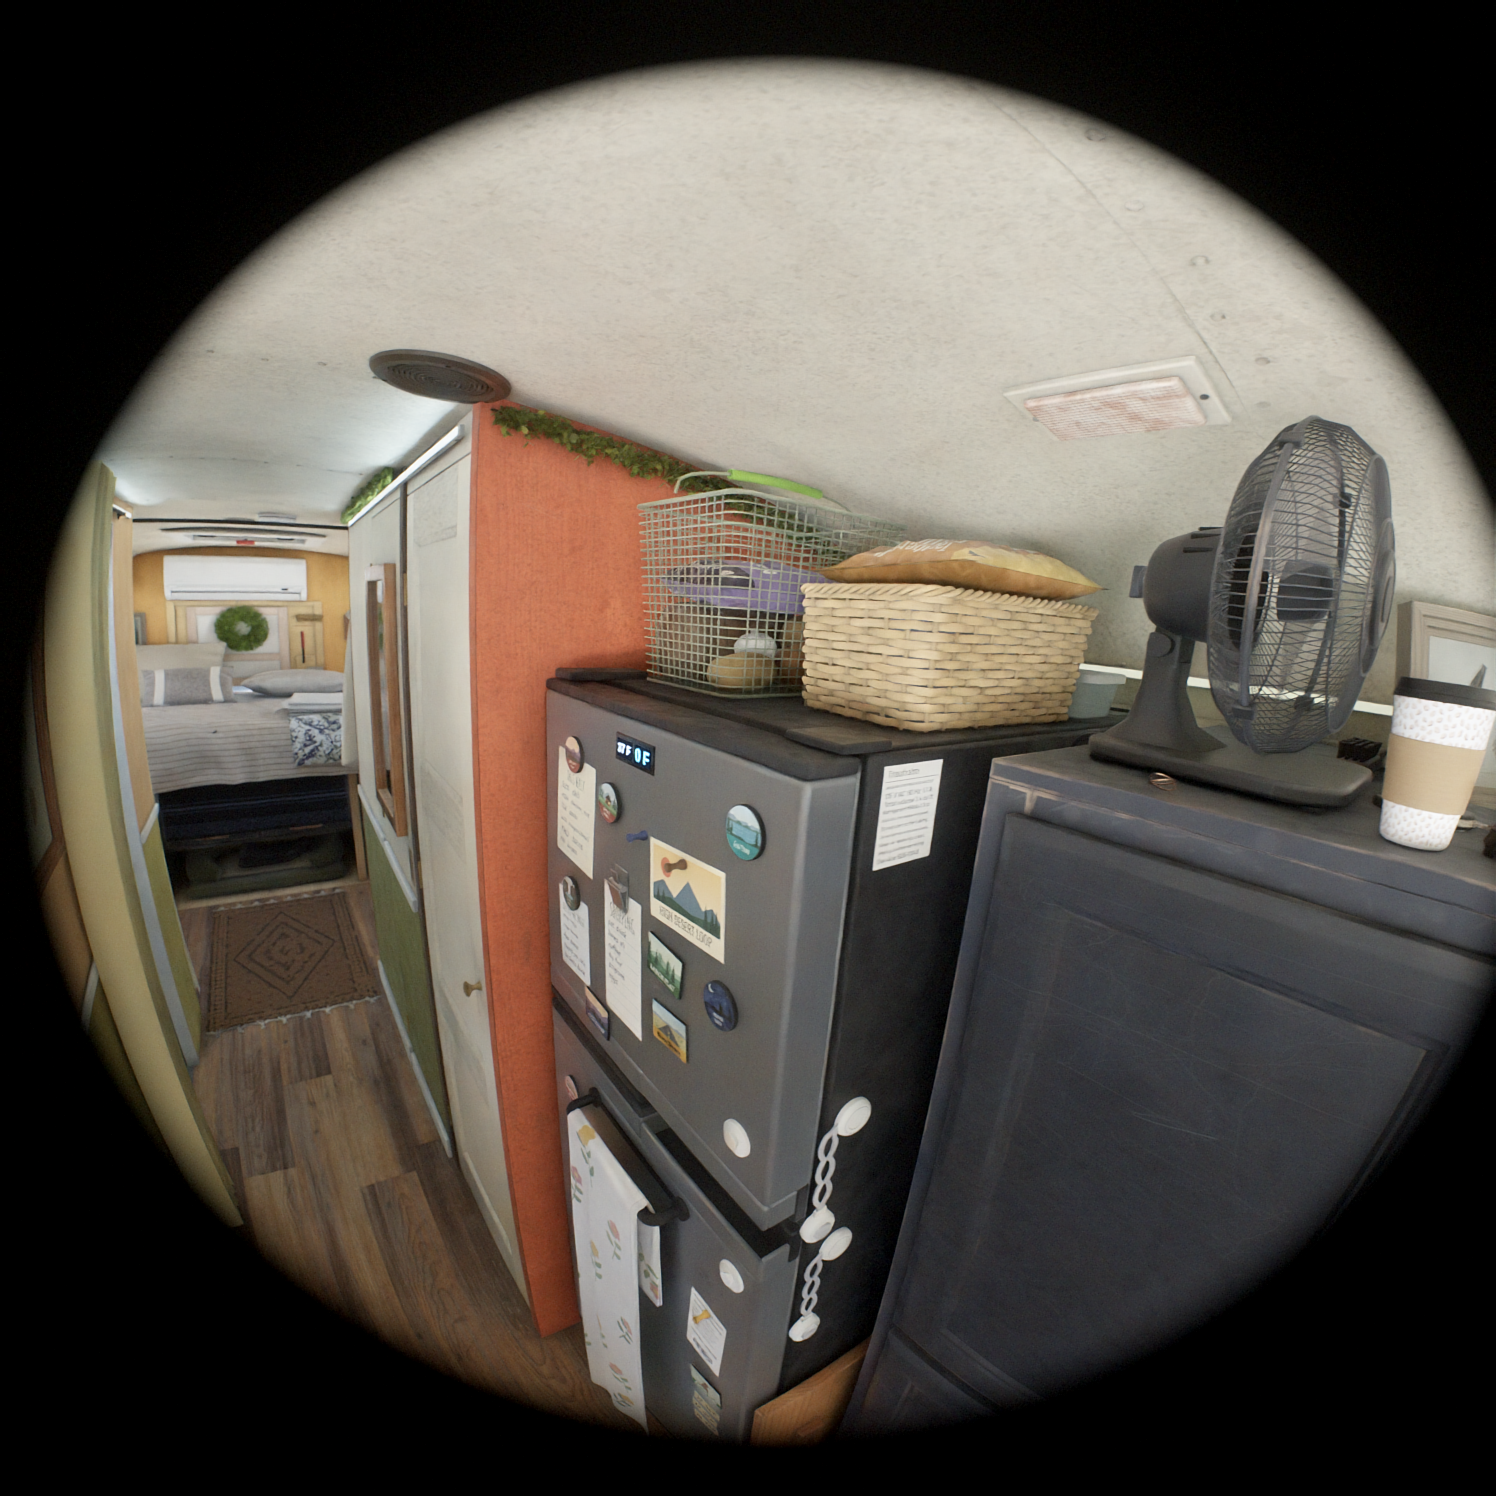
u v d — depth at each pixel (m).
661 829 0.669
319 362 0.666
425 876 1.394
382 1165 1.617
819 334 0.529
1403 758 0.345
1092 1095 0.469
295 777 3.007
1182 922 0.405
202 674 3.369
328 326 0.567
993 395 0.578
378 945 2.495
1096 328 0.436
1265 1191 0.368
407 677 1.325
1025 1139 0.518
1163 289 0.371
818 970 0.544
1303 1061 0.355
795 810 0.497
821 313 0.493
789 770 0.498
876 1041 0.627
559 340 0.599
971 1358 0.565
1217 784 0.462
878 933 0.585
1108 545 0.834
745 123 0.287
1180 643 0.543
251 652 3.846
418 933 1.533
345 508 1.897
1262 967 0.367
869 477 0.868
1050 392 0.535
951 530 0.967
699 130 0.295
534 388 0.742
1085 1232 0.475
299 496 1.693
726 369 0.628
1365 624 0.413
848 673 0.675
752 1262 0.617
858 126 0.281
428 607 1.162
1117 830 0.455
